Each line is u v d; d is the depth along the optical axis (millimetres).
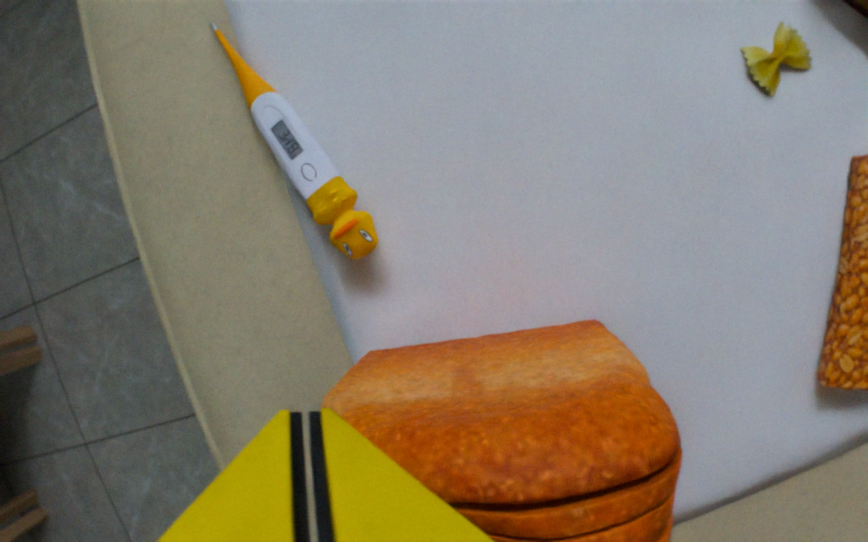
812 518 263
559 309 263
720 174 249
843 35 235
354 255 250
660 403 153
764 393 258
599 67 249
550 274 261
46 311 1049
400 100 259
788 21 238
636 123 251
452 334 268
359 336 273
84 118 997
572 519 131
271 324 278
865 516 260
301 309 276
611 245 258
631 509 133
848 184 243
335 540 63
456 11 252
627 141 252
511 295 264
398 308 269
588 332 230
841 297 239
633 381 162
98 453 1073
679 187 252
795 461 260
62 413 1072
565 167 256
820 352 253
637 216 255
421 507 66
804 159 244
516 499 132
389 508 66
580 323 250
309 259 273
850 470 259
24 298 1053
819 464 258
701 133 248
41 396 1074
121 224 1011
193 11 265
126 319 1030
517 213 260
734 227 251
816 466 260
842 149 242
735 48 242
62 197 1019
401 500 67
